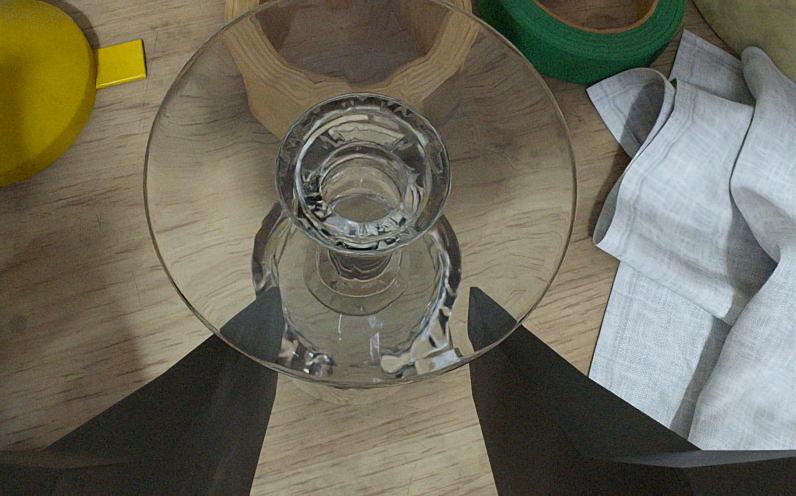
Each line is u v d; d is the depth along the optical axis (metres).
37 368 0.241
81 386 0.240
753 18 0.293
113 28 0.289
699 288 0.259
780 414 0.246
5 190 0.261
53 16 0.265
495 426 0.105
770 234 0.251
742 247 0.278
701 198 0.277
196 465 0.080
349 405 0.248
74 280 0.253
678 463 0.056
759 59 0.293
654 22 0.289
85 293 0.252
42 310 0.248
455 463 0.245
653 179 0.274
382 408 0.249
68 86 0.259
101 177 0.267
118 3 0.294
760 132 0.274
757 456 0.056
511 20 0.284
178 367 0.091
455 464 0.245
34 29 0.249
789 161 0.281
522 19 0.281
